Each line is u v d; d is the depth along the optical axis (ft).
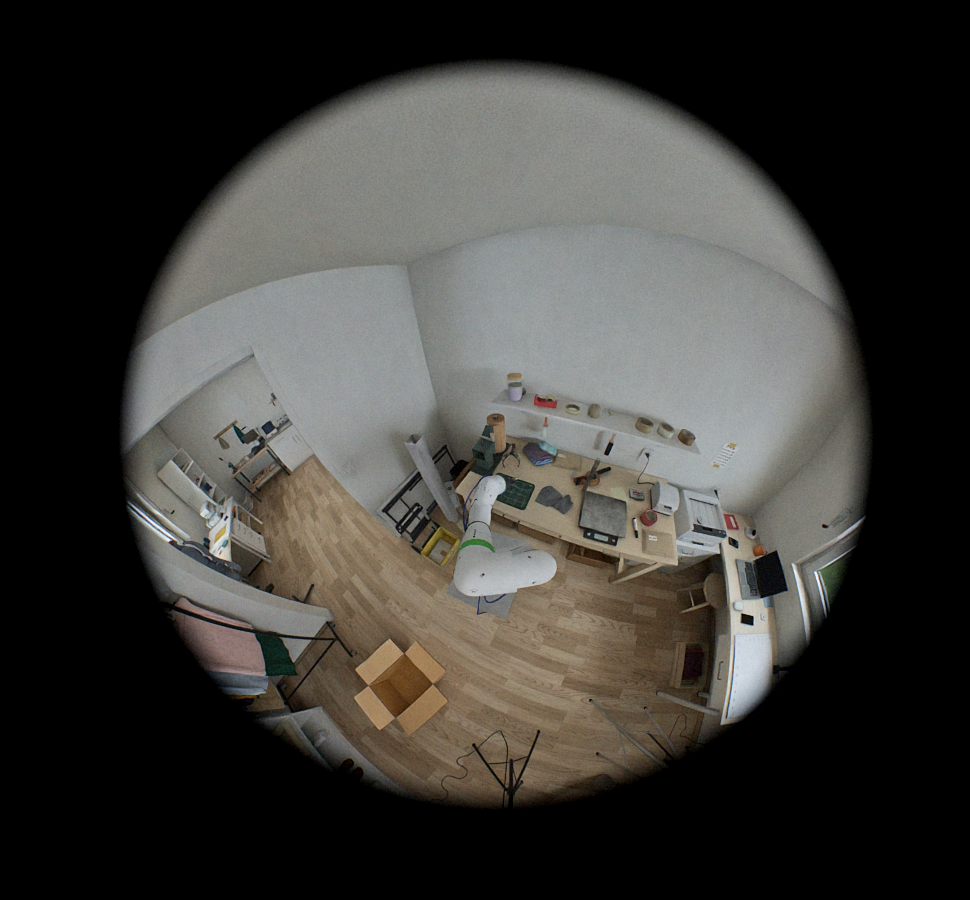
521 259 2.555
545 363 3.691
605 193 0.890
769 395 1.372
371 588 4.212
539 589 4.344
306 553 4.684
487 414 5.412
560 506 3.526
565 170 0.681
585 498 3.513
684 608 2.719
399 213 1.221
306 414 2.630
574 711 1.445
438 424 6.594
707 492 3.138
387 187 0.720
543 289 2.773
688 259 1.286
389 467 4.976
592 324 2.776
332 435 3.251
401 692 1.853
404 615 3.700
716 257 0.986
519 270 2.709
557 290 2.679
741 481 2.399
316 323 2.288
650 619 2.895
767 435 1.635
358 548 5.281
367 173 0.467
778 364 1.042
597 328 2.776
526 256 2.485
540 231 2.087
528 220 1.821
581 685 1.994
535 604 4.006
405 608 3.874
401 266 3.323
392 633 3.207
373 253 2.138
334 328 2.650
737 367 1.648
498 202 1.328
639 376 2.867
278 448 7.324
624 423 3.190
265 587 2.958
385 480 4.915
